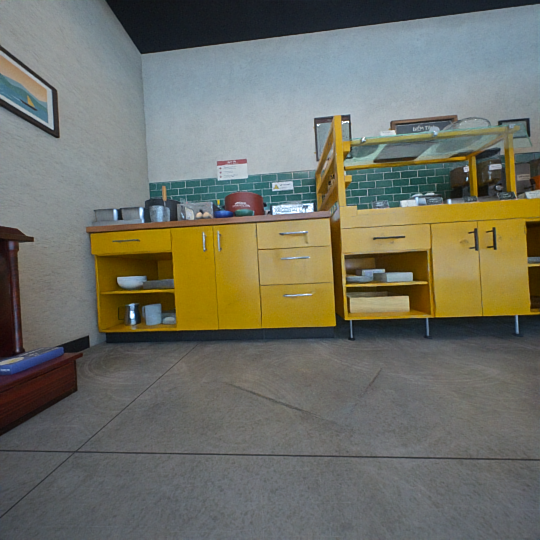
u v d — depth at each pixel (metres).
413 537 0.322
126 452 0.501
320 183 1.611
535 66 1.712
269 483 0.413
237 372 0.873
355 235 1.131
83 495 0.407
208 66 1.908
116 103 1.612
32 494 0.413
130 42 1.814
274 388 0.742
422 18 1.772
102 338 1.370
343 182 1.134
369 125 1.809
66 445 0.531
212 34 1.818
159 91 1.943
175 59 1.930
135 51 1.874
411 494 0.382
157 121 1.945
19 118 0.994
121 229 1.232
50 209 1.105
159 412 0.642
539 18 1.708
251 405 0.655
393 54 1.792
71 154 1.235
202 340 1.298
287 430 0.547
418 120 1.759
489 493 0.377
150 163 1.952
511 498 0.368
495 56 1.734
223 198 1.905
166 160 1.941
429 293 1.129
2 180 0.920
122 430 0.574
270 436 0.529
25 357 0.691
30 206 1.017
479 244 1.086
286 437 0.524
